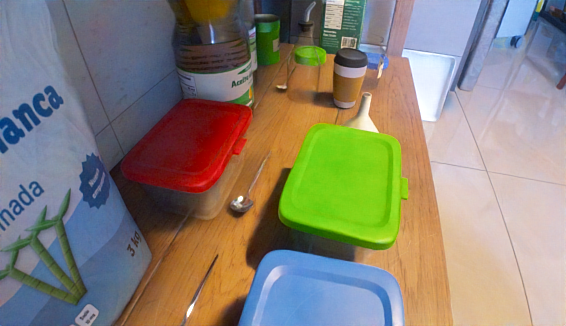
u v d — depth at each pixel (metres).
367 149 0.351
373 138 0.364
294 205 0.281
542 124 1.008
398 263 0.330
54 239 0.189
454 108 1.071
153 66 0.503
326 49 0.795
